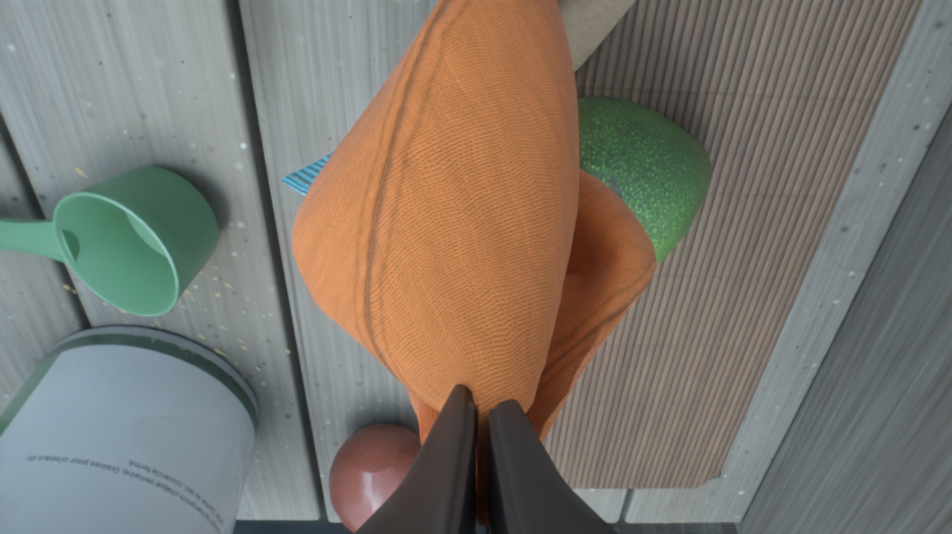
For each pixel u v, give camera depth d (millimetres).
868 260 319
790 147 276
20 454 261
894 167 288
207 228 268
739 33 246
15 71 248
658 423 382
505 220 101
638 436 388
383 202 106
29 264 303
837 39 249
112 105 257
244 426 338
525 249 100
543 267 101
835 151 278
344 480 336
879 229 308
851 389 331
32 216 288
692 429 386
